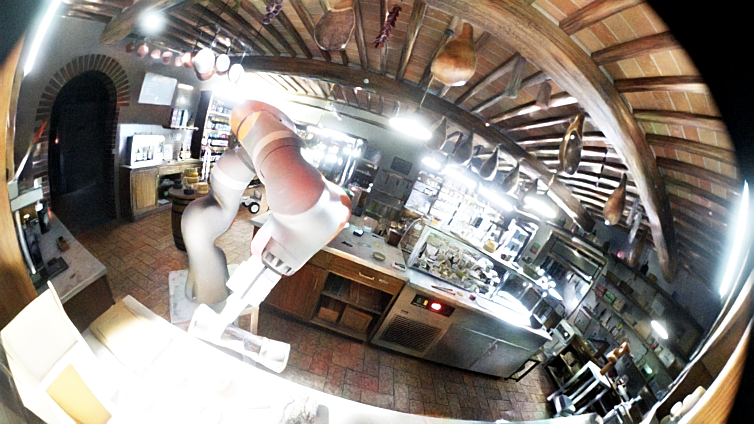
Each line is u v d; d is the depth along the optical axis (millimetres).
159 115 1949
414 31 1009
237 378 506
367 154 6011
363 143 5432
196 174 1874
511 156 2424
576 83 408
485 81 1326
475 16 430
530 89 1038
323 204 301
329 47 793
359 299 1746
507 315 1642
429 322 1708
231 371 515
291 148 336
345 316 1889
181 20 712
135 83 1136
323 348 1795
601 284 2060
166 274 1743
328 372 1596
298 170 289
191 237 601
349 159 5263
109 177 1637
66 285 350
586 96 426
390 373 1781
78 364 168
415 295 1591
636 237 1290
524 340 1688
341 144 5227
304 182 284
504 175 4404
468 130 2392
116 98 1016
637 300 1195
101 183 2741
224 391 456
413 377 1812
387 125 4390
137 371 349
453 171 5675
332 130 5281
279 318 1911
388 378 1724
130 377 303
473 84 1565
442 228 1678
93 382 203
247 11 868
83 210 1744
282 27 1322
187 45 1359
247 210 3964
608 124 440
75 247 488
